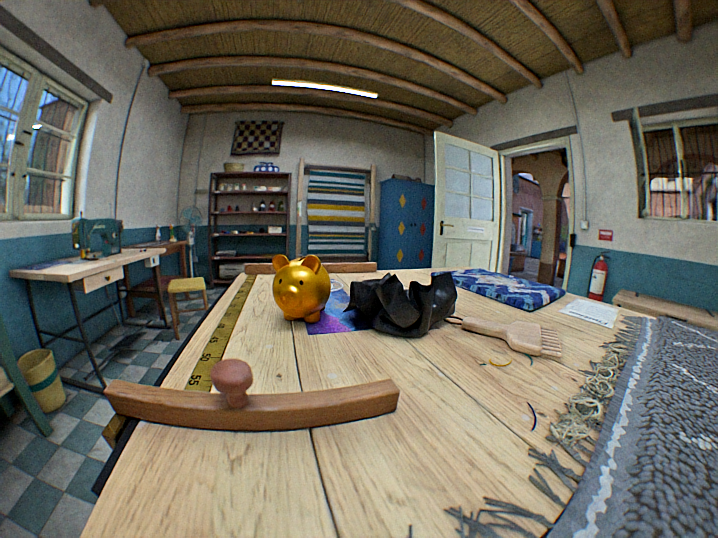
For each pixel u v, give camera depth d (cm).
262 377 21.7
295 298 32.4
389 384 18.1
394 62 192.2
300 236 342.5
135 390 10.9
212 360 22.7
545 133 166.0
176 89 190.9
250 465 10.4
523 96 180.0
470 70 178.7
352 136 360.3
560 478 6.1
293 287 32.9
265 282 62.4
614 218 107.6
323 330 35.0
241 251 331.7
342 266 79.5
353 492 9.2
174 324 141.7
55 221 64.5
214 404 12.9
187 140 275.7
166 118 202.3
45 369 31.9
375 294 36.6
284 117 321.2
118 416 9.2
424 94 238.2
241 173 286.0
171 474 7.1
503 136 226.1
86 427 35.6
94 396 54.6
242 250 332.0
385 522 6.8
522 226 1064.2
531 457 9.1
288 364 25.0
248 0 92.3
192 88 202.1
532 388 17.3
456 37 133.3
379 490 9.3
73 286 56.5
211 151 293.3
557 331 29.0
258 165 297.6
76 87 54.2
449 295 35.8
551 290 48.7
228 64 162.5
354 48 171.8
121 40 70.7
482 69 171.3
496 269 257.4
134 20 63.2
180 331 158.1
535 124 176.1
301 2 104.8
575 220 149.1
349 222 362.1
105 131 100.5
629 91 62.4
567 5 48.8
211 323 32.8
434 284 36.1
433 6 102.1
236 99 259.2
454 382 21.6
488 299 50.9
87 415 41.5
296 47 165.7
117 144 122.3
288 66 186.1
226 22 107.4
